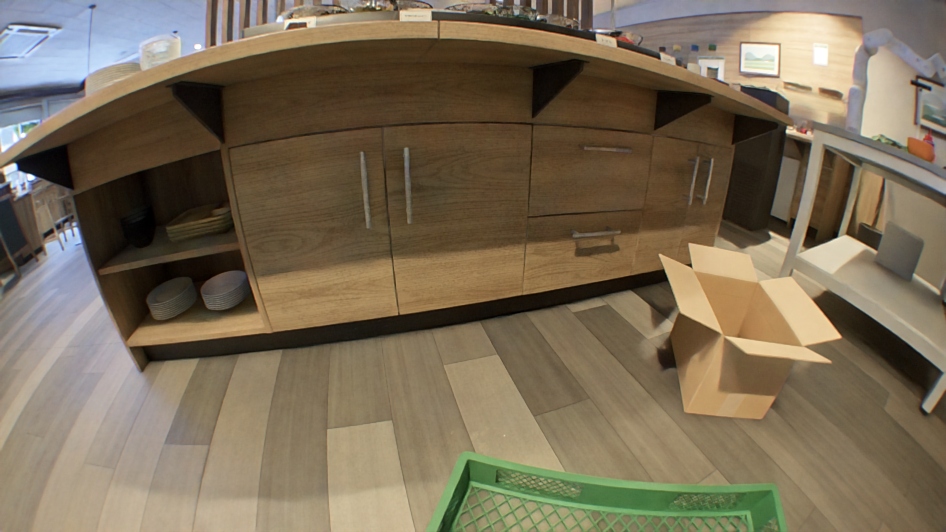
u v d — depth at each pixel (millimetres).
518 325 1021
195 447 517
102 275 541
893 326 557
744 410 620
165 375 686
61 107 2176
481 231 853
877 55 1059
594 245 991
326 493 503
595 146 801
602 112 808
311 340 894
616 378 805
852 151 660
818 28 1548
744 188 1957
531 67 685
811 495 379
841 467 400
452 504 466
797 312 602
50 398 412
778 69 2190
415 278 851
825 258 972
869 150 588
